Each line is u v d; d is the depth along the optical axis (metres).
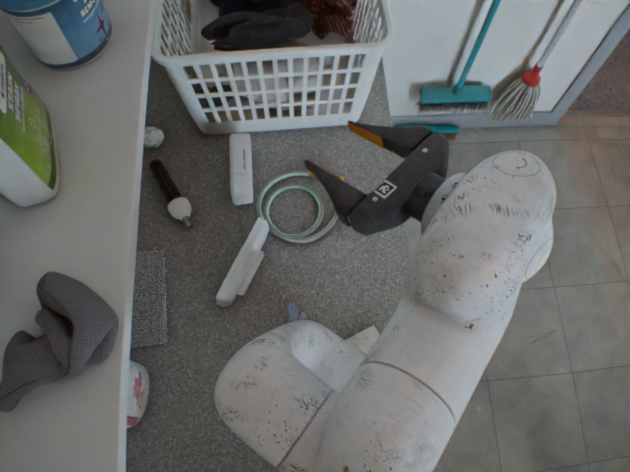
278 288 0.909
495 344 0.359
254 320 0.886
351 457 0.300
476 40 1.546
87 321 0.392
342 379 0.565
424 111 1.863
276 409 0.375
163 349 0.864
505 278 0.331
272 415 0.374
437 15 1.518
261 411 0.376
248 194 0.915
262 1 1.094
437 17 1.526
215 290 0.904
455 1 1.465
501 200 0.360
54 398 0.408
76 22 0.478
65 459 0.391
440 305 0.341
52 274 0.429
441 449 0.312
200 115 0.943
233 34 0.909
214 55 0.774
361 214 0.494
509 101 1.833
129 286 0.450
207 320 0.884
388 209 0.487
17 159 0.405
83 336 0.389
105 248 0.457
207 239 0.940
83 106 0.513
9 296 0.438
